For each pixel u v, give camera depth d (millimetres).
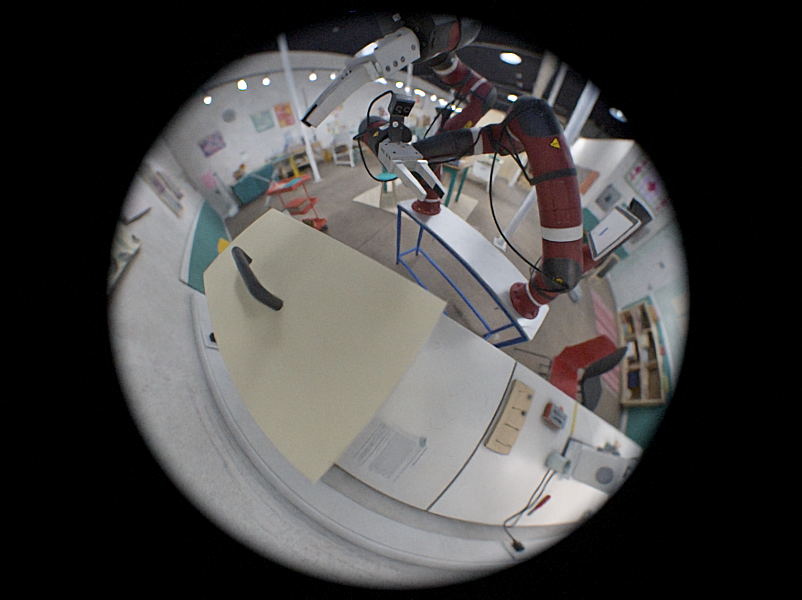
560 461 167
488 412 349
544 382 374
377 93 2900
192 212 639
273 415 91
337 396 107
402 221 1860
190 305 281
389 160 217
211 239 876
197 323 260
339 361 122
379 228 1779
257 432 198
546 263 263
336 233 1738
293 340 127
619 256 1380
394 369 121
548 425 291
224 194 2004
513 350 1129
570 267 206
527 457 246
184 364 146
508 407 339
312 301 147
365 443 310
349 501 164
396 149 213
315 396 105
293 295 149
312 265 169
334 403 104
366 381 115
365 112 3449
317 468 73
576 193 127
